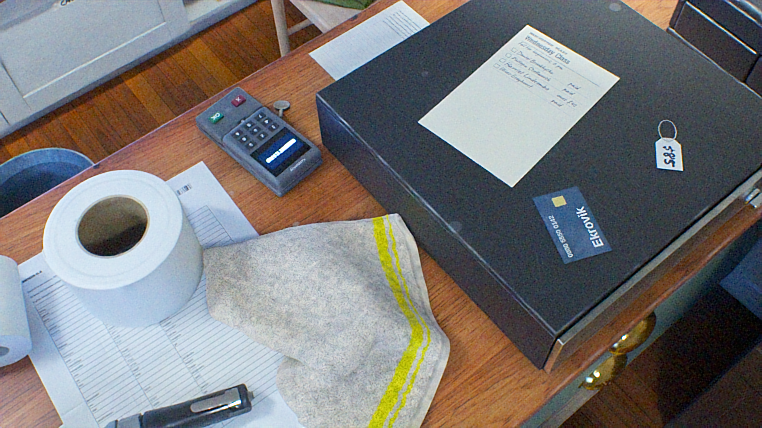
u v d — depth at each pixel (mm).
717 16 981
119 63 2208
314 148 951
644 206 799
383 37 1096
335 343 776
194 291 877
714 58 1022
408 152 846
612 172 824
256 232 922
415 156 843
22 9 1891
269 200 948
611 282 752
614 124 860
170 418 764
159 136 1008
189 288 862
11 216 945
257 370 826
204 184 963
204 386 818
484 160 836
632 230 784
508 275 759
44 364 837
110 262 783
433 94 892
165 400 811
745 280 1787
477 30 947
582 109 872
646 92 884
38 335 856
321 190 954
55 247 795
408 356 812
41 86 2095
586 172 825
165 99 2255
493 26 950
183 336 850
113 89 2282
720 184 812
